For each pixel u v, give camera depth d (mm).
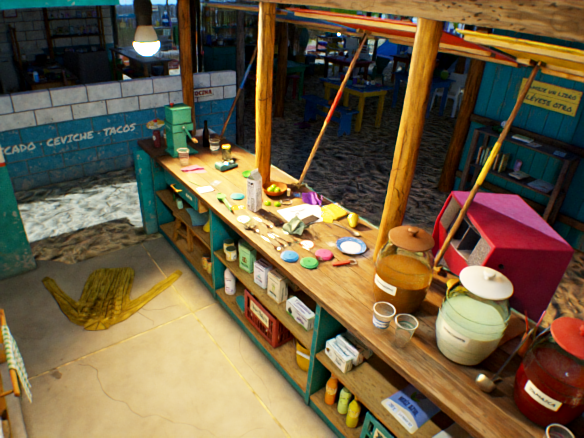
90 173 4925
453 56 13927
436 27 1516
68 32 8882
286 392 2433
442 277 2033
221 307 3054
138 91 4849
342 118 6584
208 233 3092
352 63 2673
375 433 1931
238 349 2708
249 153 3381
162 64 7169
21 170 4412
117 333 2759
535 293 2140
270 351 2582
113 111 4771
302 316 2259
